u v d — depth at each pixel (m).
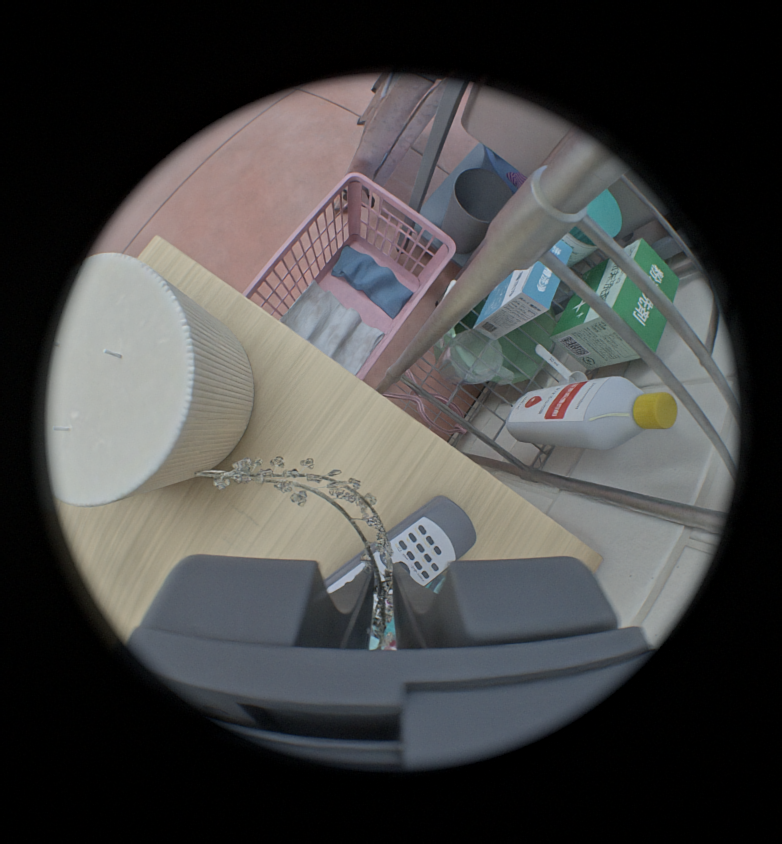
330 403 0.258
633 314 0.364
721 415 0.266
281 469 0.252
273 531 0.250
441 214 0.924
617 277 0.383
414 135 0.628
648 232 0.626
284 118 0.961
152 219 0.895
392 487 0.265
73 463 0.139
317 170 0.981
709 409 0.285
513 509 0.282
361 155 0.710
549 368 0.713
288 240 0.716
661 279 0.374
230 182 0.936
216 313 0.244
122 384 0.145
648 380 0.402
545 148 0.465
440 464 0.272
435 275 0.769
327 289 0.981
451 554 0.251
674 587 0.221
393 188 1.020
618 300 0.360
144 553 0.233
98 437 0.142
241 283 0.944
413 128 0.608
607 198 0.365
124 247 0.881
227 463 0.245
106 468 0.142
